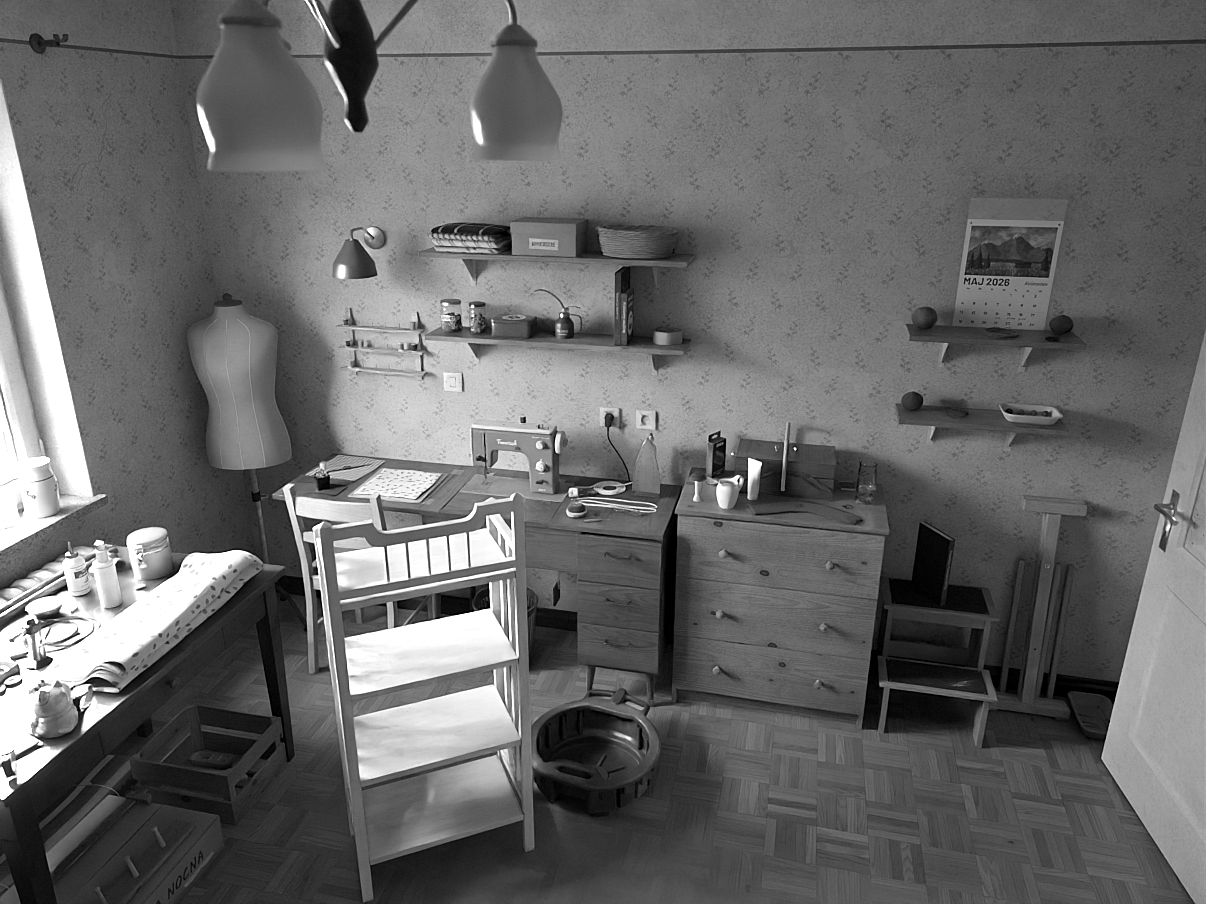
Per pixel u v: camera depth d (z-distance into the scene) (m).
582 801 2.981
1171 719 2.767
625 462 3.640
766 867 2.723
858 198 3.091
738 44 3.014
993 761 3.174
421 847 2.617
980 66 2.873
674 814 2.927
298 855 2.768
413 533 2.279
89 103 3.091
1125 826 2.891
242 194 3.629
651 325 3.417
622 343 3.286
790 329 3.299
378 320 3.681
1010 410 3.147
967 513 3.382
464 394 3.705
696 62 3.063
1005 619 3.491
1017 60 2.844
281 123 0.913
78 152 3.062
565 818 2.909
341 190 3.524
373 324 3.692
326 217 3.578
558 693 3.535
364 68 1.107
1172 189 2.867
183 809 2.770
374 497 3.273
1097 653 3.452
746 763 3.157
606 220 3.320
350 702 2.369
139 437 3.448
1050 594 3.381
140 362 3.421
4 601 2.793
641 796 3.003
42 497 3.045
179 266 3.586
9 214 2.916
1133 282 2.984
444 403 3.741
